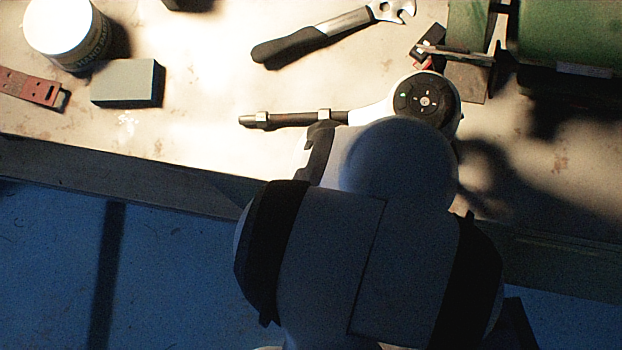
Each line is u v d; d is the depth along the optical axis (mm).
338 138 1072
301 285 848
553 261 1872
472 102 1467
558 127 1541
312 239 843
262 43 1632
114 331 2532
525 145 1544
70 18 1649
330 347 869
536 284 2163
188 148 1650
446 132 1205
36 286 2600
